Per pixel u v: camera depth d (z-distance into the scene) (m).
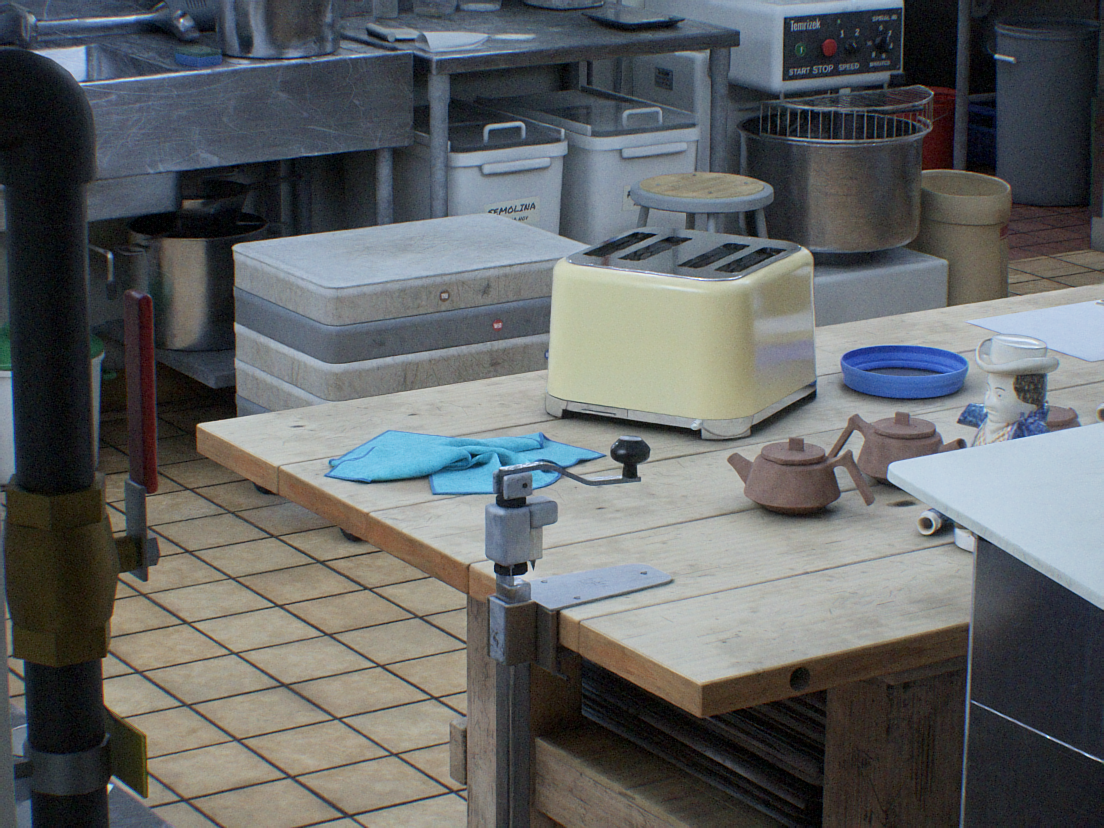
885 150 7.605
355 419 4.251
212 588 6.273
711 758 4.122
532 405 4.327
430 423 4.235
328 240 6.851
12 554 1.282
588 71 7.998
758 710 4.012
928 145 10.383
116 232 7.445
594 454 4.090
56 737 1.303
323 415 4.269
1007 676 3.207
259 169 7.619
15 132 1.228
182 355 7.110
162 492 6.902
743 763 4.048
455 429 4.208
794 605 3.521
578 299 4.207
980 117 10.819
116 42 7.183
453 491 3.924
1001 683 3.217
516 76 7.962
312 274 6.514
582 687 4.374
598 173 7.352
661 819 4.050
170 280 7.099
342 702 5.664
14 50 1.232
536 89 8.004
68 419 1.270
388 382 6.546
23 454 1.276
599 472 4.019
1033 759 3.189
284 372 6.642
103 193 6.753
